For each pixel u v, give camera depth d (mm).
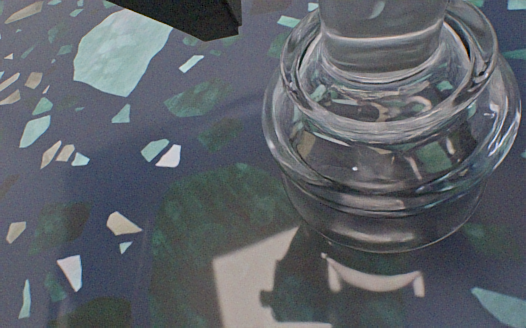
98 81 211
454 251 111
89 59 227
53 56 241
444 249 112
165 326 123
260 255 127
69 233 156
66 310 136
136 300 131
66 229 158
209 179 151
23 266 153
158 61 206
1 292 149
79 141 187
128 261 140
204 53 198
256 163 149
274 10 202
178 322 122
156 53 211
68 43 245
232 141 159
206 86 183
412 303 106
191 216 144
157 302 128
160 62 205
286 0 204
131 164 168
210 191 148
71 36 249
